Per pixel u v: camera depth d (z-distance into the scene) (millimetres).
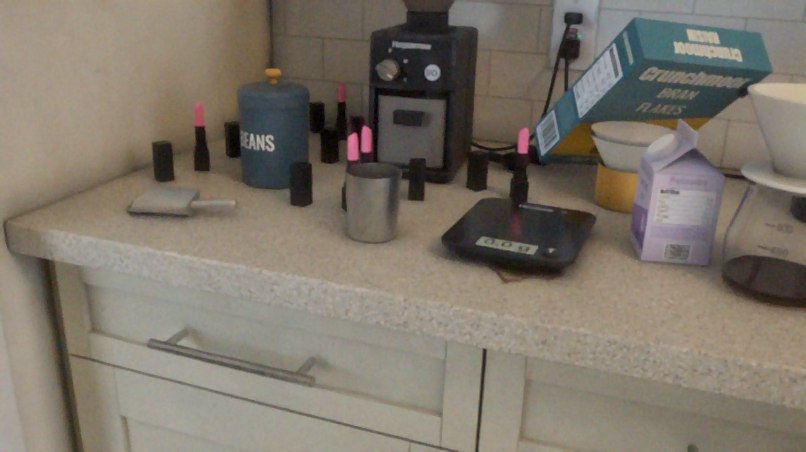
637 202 804
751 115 1098
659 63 842
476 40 1066
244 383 822
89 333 883
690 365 601
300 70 1329
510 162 1067
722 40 880
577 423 703
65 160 902
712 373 597
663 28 857
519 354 652
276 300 725
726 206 958
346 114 1326
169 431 900
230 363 761
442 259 760
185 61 1102
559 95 1187
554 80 1103
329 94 1325
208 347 833
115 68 962
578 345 630
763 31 1056
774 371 579
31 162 852
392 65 952
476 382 718
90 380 909
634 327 631
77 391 924
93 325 887
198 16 1115
